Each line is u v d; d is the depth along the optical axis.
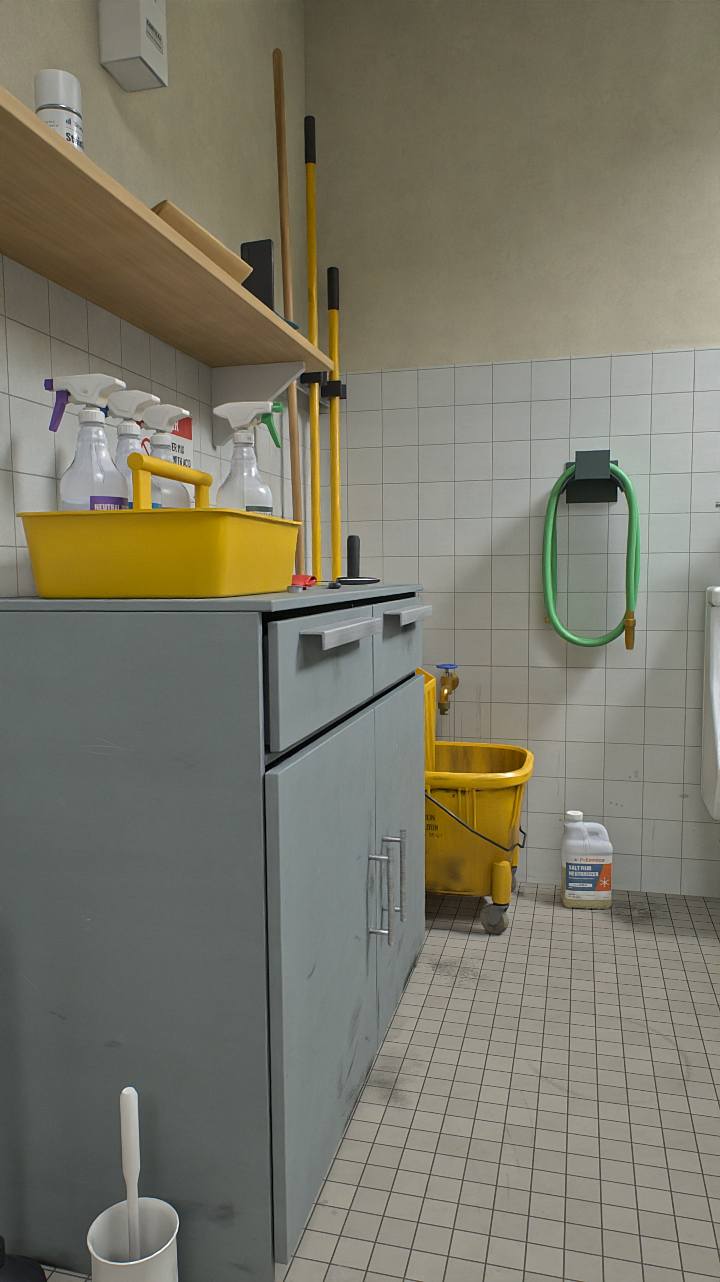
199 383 1.853
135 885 1.083
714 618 2.261
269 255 1.634
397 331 2.538
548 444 2.453
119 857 1.085
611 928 2.252
